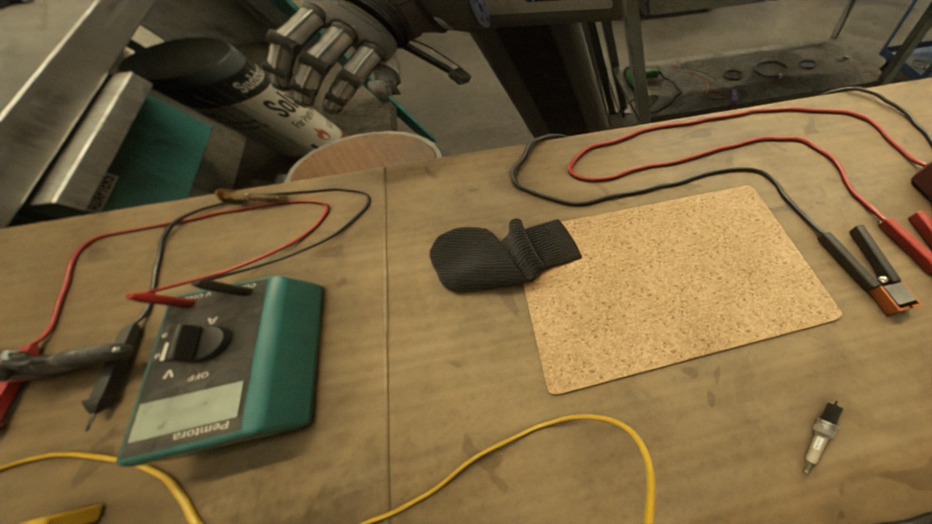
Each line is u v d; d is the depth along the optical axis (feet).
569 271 0.991
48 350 0.866
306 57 0.886
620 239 1.049
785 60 5.084
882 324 0.936
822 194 1.166
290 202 1.104
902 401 0.837
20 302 0.929
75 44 1.589
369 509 0.715
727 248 1.038
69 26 1.612
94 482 0.731
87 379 0.833
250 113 3.217
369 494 0.728
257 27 6.394
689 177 1.170
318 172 2.192
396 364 0.863
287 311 0.829
